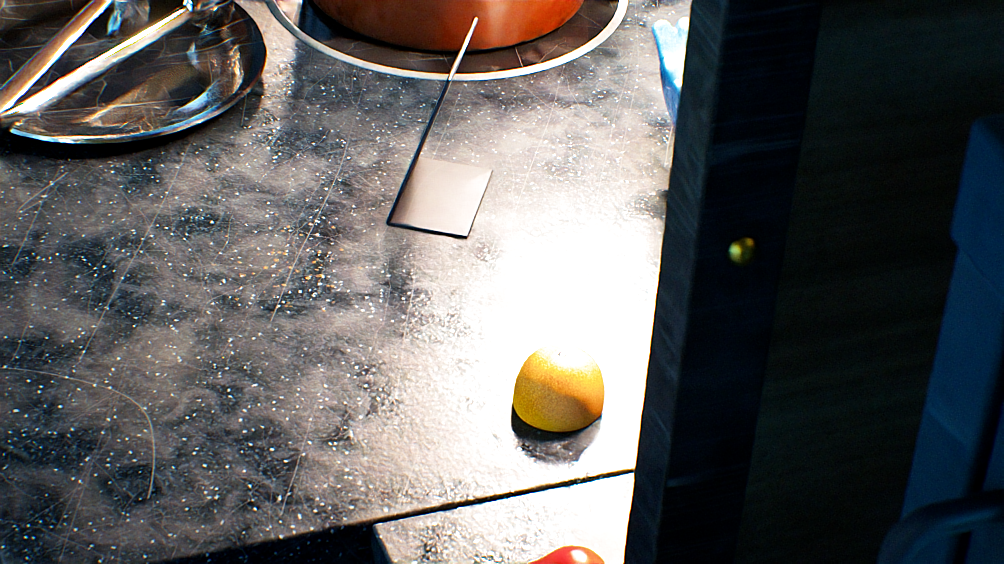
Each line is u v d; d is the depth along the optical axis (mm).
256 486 1322
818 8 867
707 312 938
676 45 1560
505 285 1484
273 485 1324
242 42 1676
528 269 1498
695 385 960
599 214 1551
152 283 1464
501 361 1423
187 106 1616
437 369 1414
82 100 1619
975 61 916
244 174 1564
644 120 1644
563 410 1366
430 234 1522
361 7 1687
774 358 974
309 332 1435
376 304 1461
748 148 895
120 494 1310
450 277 1487
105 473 1323
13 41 1676
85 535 1282
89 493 1309
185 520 1296
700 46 880
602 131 1629
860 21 884
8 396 1370
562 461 1354
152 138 1592
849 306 971
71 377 1388
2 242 1489
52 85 1583
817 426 1007
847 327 978
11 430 1347
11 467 1322
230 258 1490
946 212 959
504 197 1560
